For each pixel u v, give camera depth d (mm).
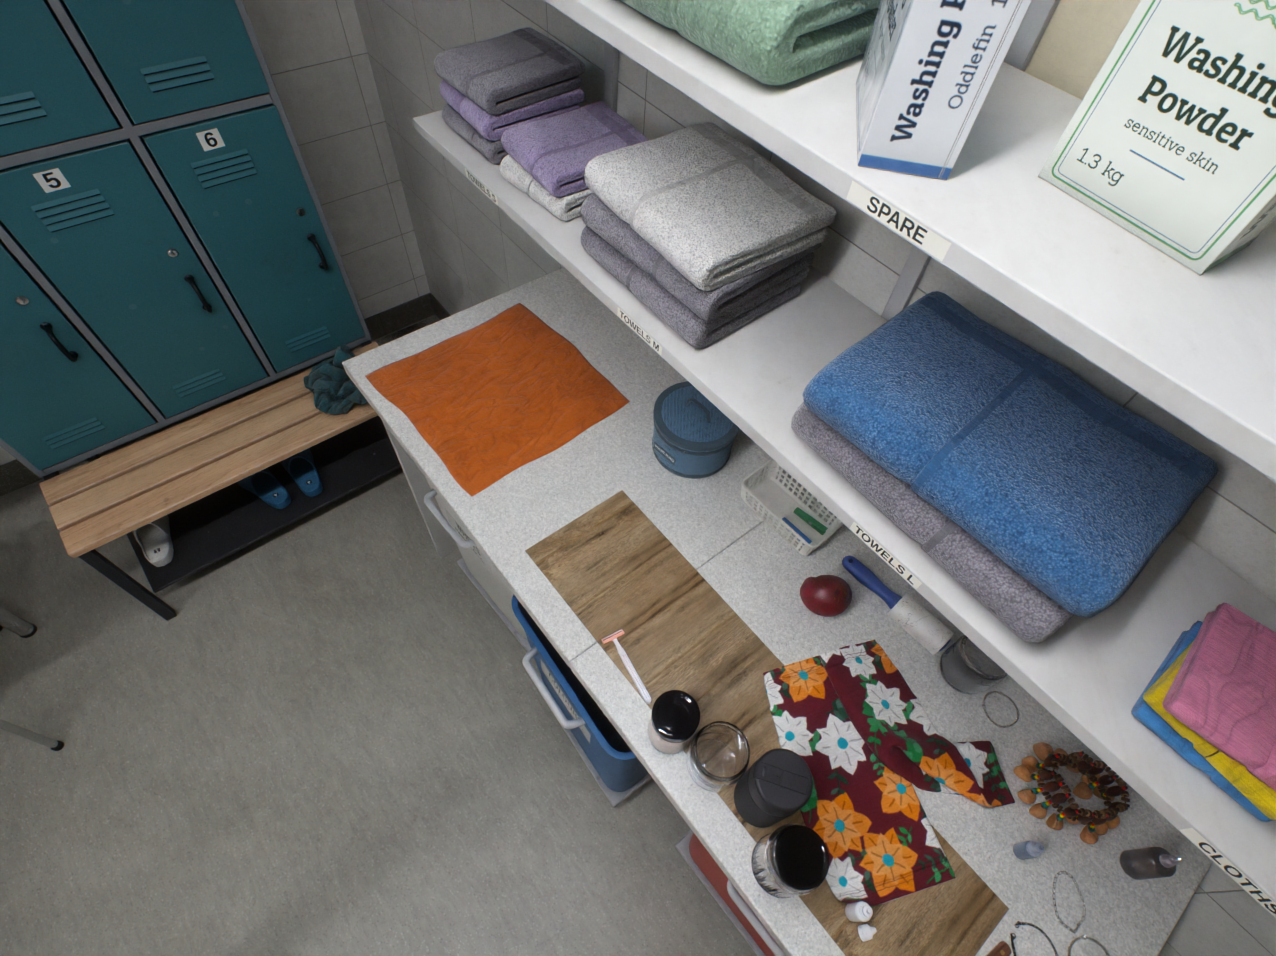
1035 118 614
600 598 1151
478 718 1889
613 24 659
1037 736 1077
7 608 1961
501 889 1661
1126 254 501
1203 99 447
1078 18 627
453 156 1110
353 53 1957
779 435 819
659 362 1489
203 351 1788
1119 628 704
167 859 1643
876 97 513
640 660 1094
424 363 1429
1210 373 432
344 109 2043
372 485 2300
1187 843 1004
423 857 1687
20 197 1335
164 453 1791
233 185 1564
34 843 1641
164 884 1614
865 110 549
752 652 1118
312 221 1739
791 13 543
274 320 1858
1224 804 610
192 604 2011
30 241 1392
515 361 1454
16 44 1192
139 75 1325
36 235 1392
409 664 1960
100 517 1666
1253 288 489
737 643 1125
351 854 1678
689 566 1201
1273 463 407
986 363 732
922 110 500
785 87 610
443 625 2035
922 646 1150
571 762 1842
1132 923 938
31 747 1760
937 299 790
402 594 2082
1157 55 457
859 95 591
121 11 1248
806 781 852
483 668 1970
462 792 1778
